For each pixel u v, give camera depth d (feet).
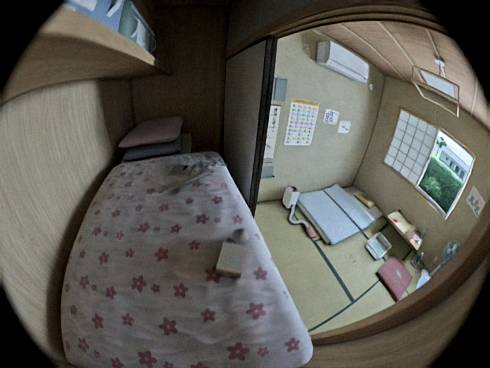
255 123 2.669
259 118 2.466
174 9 2.364
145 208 1.666
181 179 2.170
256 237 1.516
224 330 0.785
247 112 2.952
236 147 4.019
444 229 3.293
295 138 6.591
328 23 0.852
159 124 3.499
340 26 2.684
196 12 2.668
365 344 0.540
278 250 5.960
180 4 2.239
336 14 0.628
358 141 7.884
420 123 4.358
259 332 0.778
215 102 4.836
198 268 1.161
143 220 1.525
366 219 6.872
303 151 7.147
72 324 0.397
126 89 3.326
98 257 1.029
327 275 4.982
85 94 1.528
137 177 2.154
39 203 0.749
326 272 5.092
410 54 1.741
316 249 5.995
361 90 5.822
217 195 1.937
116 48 0.610
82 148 1.736
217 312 0.887
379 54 3.235
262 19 1.572
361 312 3.497
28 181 0.567
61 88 0.862
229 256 1.190
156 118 4.515
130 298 0.842
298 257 5.697
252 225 1.645
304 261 5.543
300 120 6.120
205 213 1.686
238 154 3.924
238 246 1.273
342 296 4.193
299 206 8.047
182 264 1.168
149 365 0.452
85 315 0.544
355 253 5.705
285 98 5.385
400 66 3.114
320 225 6.762
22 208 0.443
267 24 1.464
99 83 1.881
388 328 0.495
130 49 0.843
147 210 1.648
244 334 0.767
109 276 0.922
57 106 0.908
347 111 6.422
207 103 4.779
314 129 6.577
